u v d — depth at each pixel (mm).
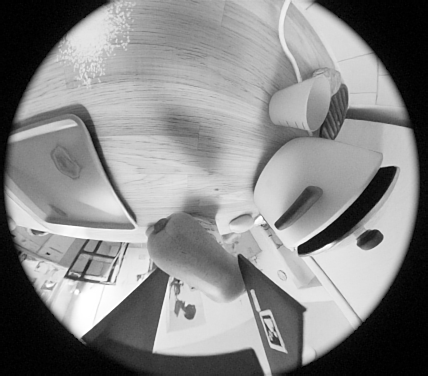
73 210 108
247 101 98
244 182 184
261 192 154
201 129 109
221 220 253
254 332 618
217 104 95
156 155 112
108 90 53
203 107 94
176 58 56
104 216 141
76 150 68
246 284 51
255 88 89
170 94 77
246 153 145
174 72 64
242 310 1162
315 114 126
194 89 80
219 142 124
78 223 122
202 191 170
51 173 61
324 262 193
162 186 142
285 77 82
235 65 70
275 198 123
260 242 2241
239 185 186
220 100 92
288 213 78
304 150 97
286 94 97
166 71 62
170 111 88
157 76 62
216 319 1010
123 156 98
